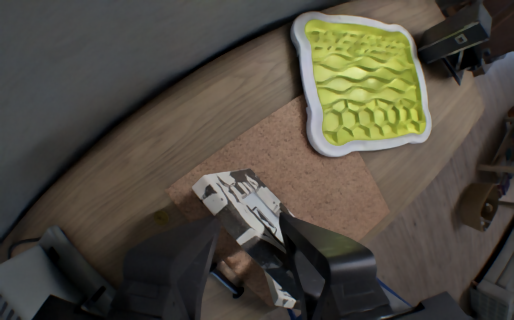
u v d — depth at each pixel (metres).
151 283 0.059
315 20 0.297
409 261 1.343
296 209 0.319
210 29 0.234
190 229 0.095
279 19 0.313
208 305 0.304
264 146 0.306
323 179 0.325
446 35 0.276
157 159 0.283
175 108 0.284
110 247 0.271
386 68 0.338
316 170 0.323
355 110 0.327
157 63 0.231
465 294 1.616
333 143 0.307
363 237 0.350
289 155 0.314
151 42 0.186
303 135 0.316
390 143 0.328
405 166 0.362
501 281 1.290
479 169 1.454
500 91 1.586
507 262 1.393
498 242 1.713
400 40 0.346
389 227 1.277
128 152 0.274
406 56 0.350
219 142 0.298
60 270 0.215
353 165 0.335
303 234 0.095
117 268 0.273
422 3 0.367
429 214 1.355
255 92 0.305
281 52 0.309
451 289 1.525
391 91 0.342
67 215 0.254
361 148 0.318
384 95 0.339
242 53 0.298
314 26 0.307
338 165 0.329
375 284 0.063
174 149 0.287
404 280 1.349
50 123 0.163
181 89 0.285
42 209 0.242
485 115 1.499
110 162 0.268
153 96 0.307
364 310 0.054
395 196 0.360
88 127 0.238
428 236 1.369
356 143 0.317
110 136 0.267
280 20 0.319
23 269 0.154
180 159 0.289
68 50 0.113
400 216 1.292
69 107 0.172
